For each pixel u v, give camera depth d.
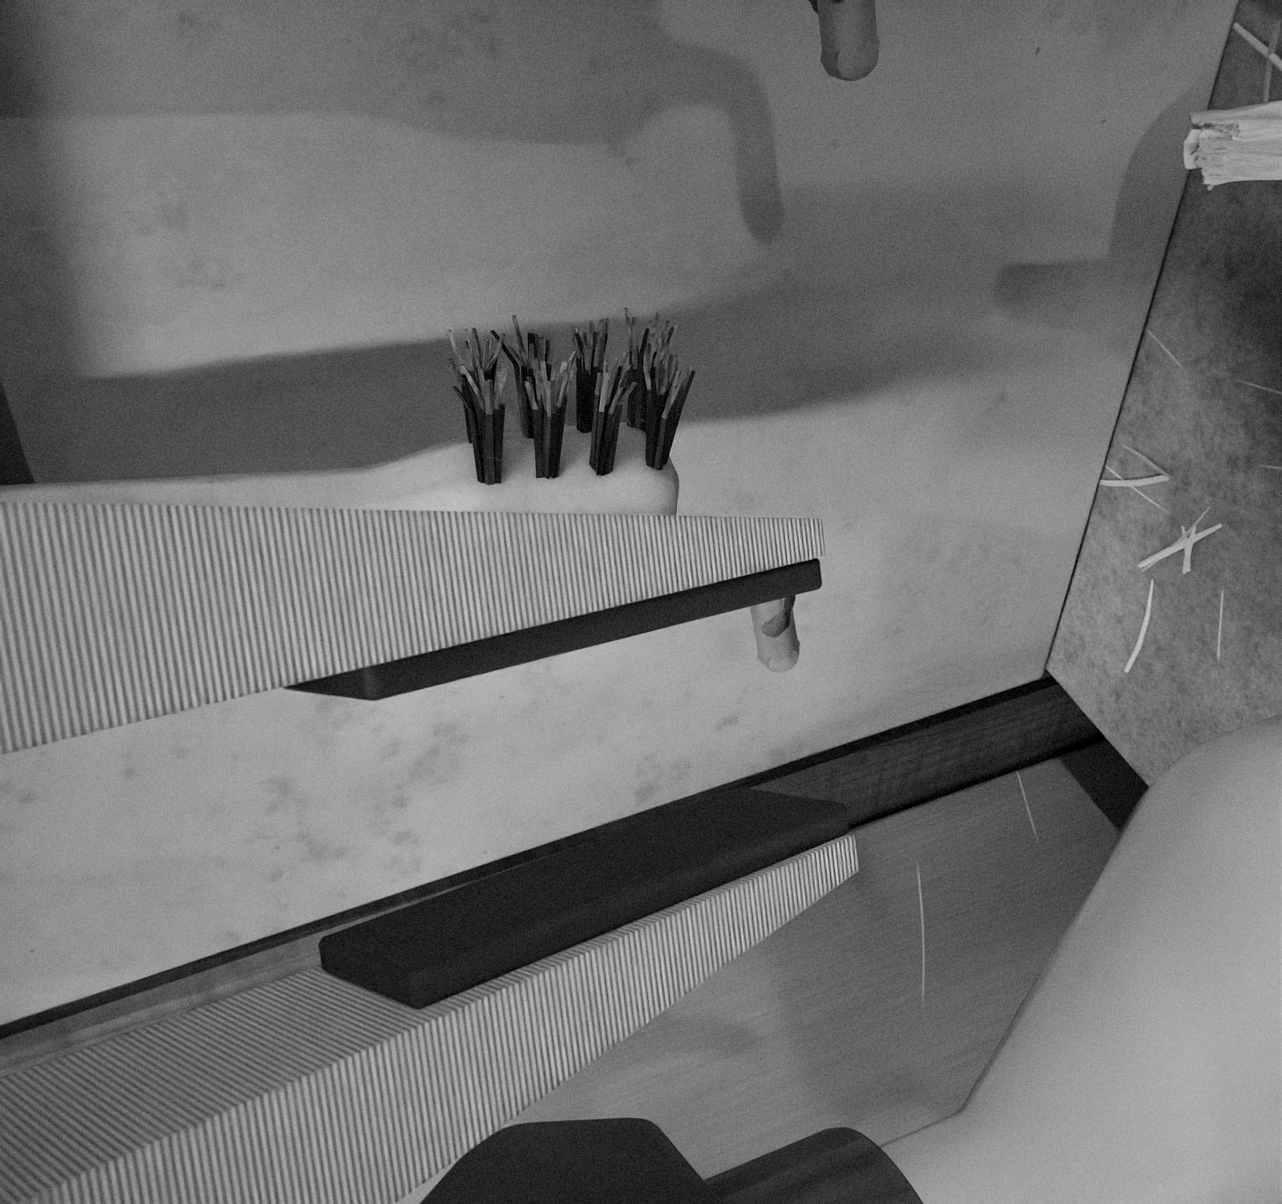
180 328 0.261
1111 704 0.420
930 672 0.420
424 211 0.266
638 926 0.083
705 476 0.336
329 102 0.246
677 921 0.084
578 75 0.261
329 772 0.347
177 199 0.246
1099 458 0.389
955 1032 0.429
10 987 0.350
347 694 0.074
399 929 0.081
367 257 0.267
